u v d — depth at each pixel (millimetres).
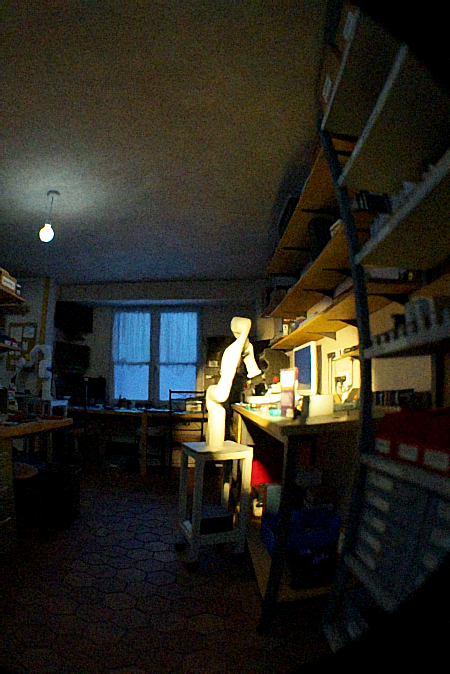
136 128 1657
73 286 4531
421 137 635
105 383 4432
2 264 3770
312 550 1113
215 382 4366
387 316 1301
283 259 2555
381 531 624
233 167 1974
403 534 516
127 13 897
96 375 4603
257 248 3208
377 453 784
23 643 711
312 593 877
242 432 2231
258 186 2159
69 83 1293
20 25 887
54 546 1669
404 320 786
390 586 472
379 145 741
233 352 1837
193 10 872
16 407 2157
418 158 730
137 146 1819
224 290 4233
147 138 1744
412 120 587
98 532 1974
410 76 443
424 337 564
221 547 1754
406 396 986
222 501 1823
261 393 2725
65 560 1506
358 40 581
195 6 849
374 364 1429
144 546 1793
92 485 3153
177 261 3668
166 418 4363
